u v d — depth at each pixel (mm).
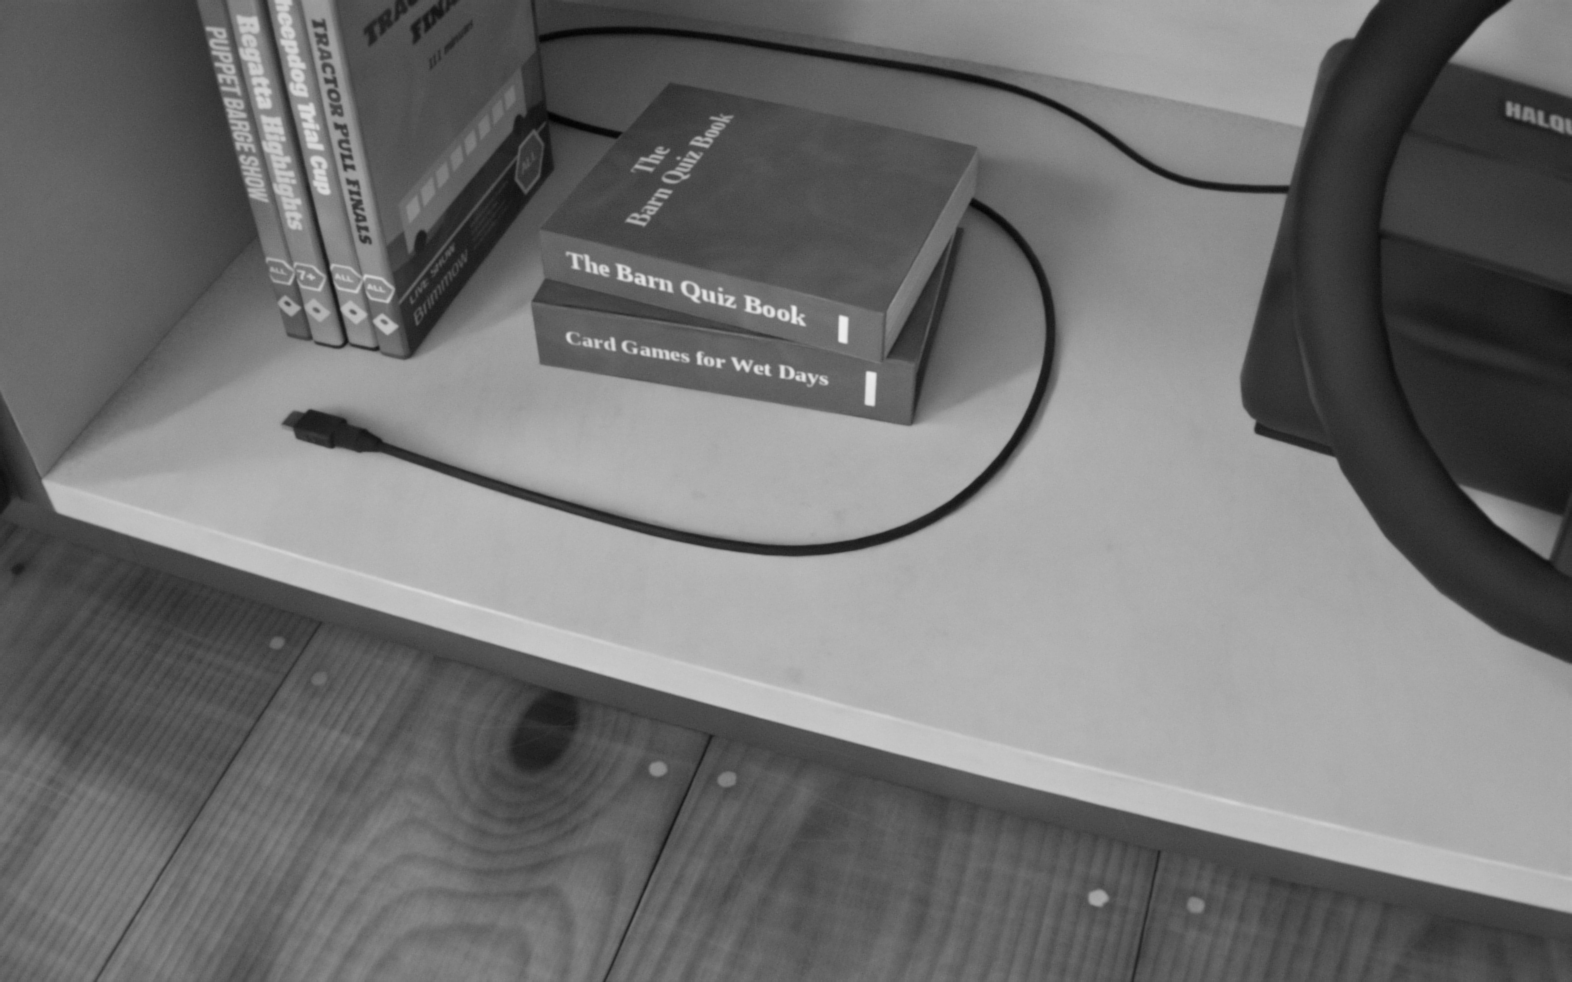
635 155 549
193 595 598
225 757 541
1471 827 401
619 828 521
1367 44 374
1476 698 433
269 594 587
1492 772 413
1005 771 435
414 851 514
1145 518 488
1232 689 439
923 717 434
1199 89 666
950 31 690
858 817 523
